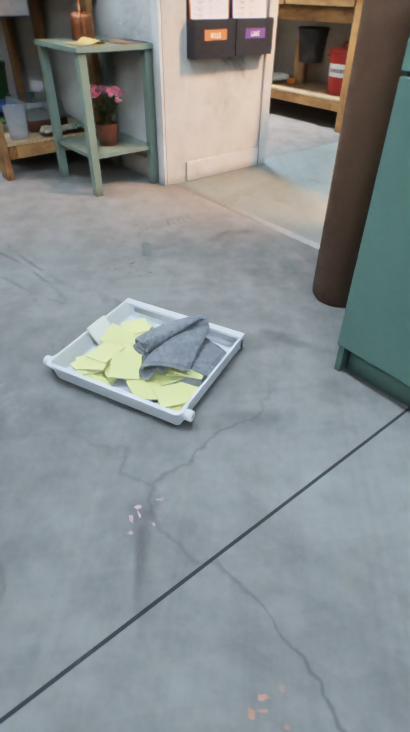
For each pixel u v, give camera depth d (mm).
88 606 790
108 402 1177
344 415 1152
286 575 836
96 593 807
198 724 665
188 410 1080
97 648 740
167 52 2112
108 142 2339
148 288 1624
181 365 1180
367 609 792
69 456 1040
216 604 795
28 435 1087
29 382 1232
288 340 1395
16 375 1253
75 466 1019
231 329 1335
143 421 1127
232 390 1218
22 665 720
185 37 2130
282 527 911
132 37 2226
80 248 1863
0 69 2880
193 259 1801
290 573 839
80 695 691
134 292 1601
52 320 1461
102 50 1988
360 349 1167
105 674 712
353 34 3067
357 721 671
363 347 1157
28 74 3280
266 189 2440
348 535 899
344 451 1063
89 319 1468
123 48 2037
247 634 759
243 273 1719
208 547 876
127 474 1004
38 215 2123
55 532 896
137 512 932
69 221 2074
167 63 2137
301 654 737
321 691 699
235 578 831
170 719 669
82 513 929
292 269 1748
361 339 1152
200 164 2518
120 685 701
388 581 830
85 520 917
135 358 1228
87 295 1581
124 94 2278
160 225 2053
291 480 998
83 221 2076
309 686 704
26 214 2130
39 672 713
